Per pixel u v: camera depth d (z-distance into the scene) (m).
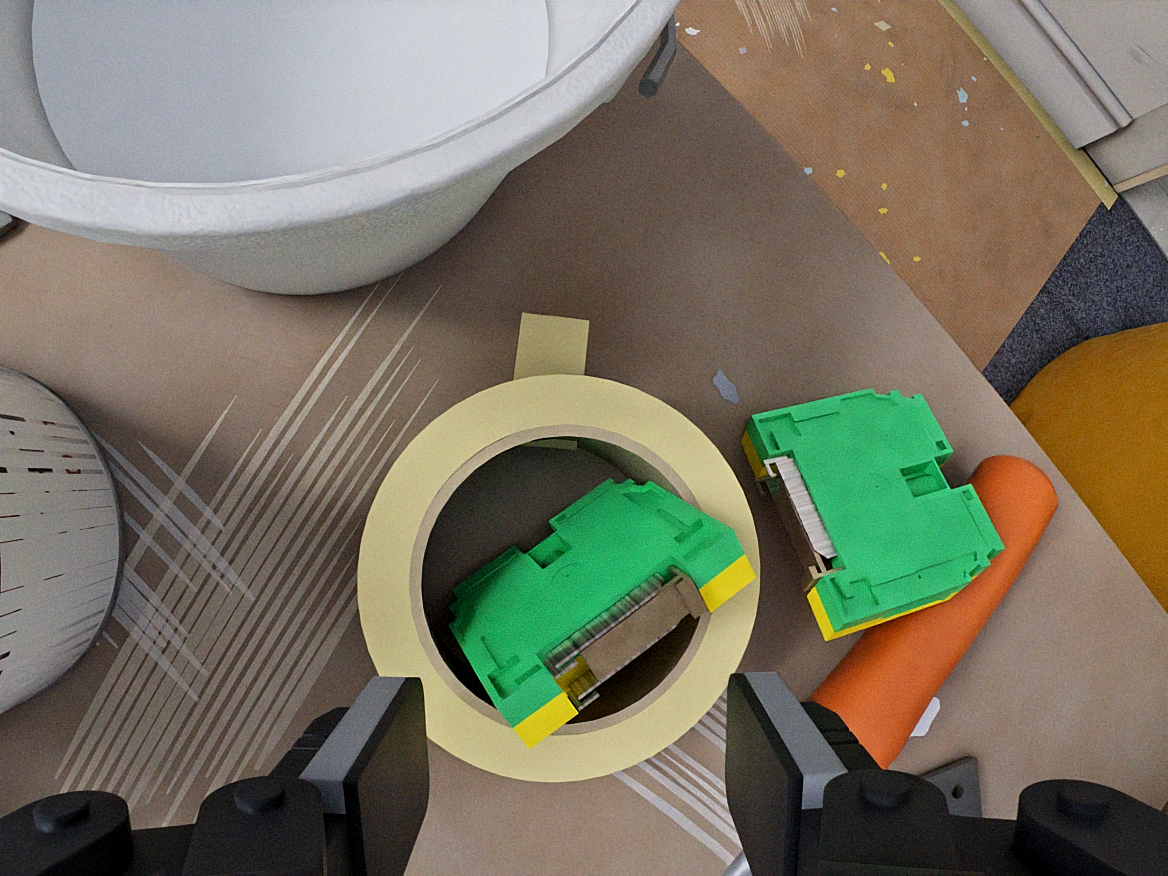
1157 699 0.305
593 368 0.251
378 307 0.236
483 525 0.241
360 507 0.233
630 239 0.255
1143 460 0.899
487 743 0.202
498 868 0.239
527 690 0.181
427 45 0.200
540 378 0.208
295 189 0.109
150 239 0.108
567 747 0.207
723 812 0.257
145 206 0.104
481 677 0.191
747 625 0.220
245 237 0.110
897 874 0.052
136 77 0.182
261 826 0.068
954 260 1.219
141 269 0.219
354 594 0.232
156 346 0.220
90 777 0.211
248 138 0.189
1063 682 0.292
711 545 0.192
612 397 0.212
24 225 0.211
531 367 0.227
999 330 1.236
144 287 0.220
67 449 0.190
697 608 0.193
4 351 0.209
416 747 0.111
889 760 0.230
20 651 0.156
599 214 0.252
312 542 0.229
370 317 0.235
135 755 0.215
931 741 0.276
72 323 0.214
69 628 0.184
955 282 1.218
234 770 0.221
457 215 0.190
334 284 0.213
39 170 0.100
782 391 0.265
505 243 0.245
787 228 0.268
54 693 0.210
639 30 0.122
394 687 0.109
